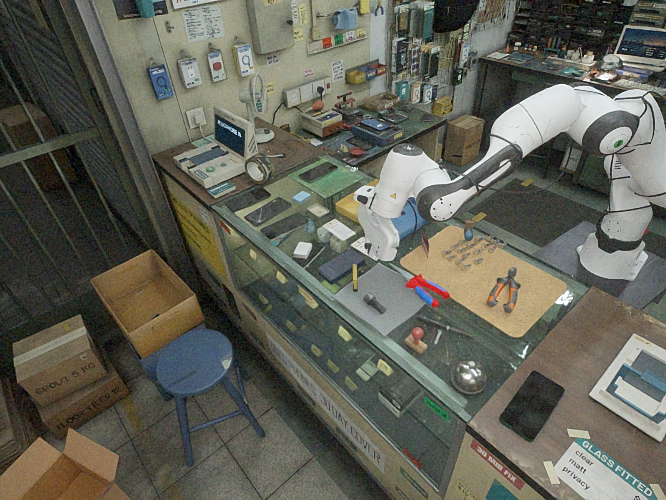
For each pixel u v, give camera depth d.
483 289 1.159
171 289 2.038
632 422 0.850
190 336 1.682
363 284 1.199
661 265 1.340
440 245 1.310
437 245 1.311
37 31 2.284
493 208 2.990
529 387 0.920
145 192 1.975
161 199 1.974
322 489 1.637
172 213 2.096
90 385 1.863
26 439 1.701
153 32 1.684
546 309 1.094
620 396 0.865
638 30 2.647
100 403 1.898
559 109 0.902
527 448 0.831
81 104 2.317
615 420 0.865
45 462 1.574
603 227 1.266
